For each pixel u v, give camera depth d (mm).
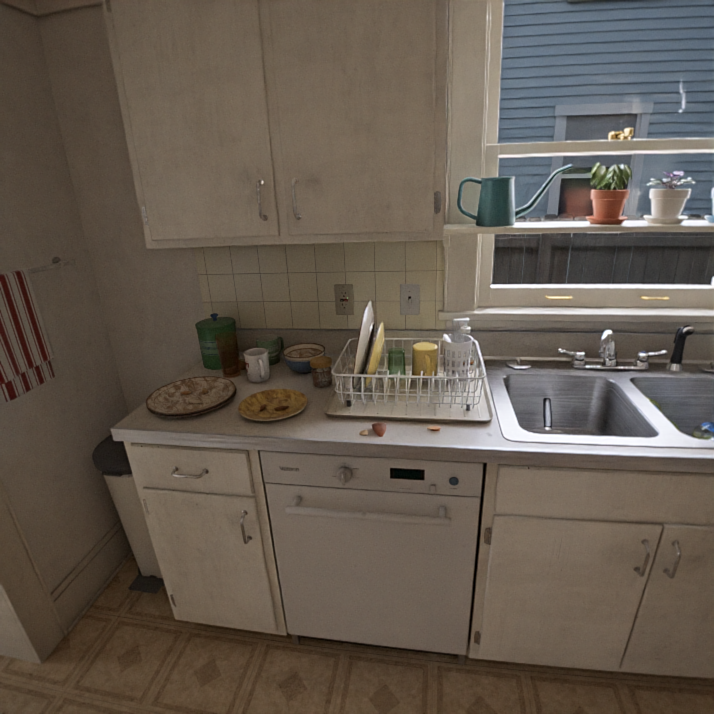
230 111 1169
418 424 1191
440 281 1557
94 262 1759
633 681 1375
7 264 1397
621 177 1210
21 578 1436
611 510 1097
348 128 1138
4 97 1353
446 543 1223
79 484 1723
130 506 1662
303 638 1590
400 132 1122
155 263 1717
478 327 1601
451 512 1181
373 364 1256
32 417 1506
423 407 1271
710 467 988
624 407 1296
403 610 1347
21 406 1462
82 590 1711
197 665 1503
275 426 1214
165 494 1326
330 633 1441
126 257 1728
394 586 1315
